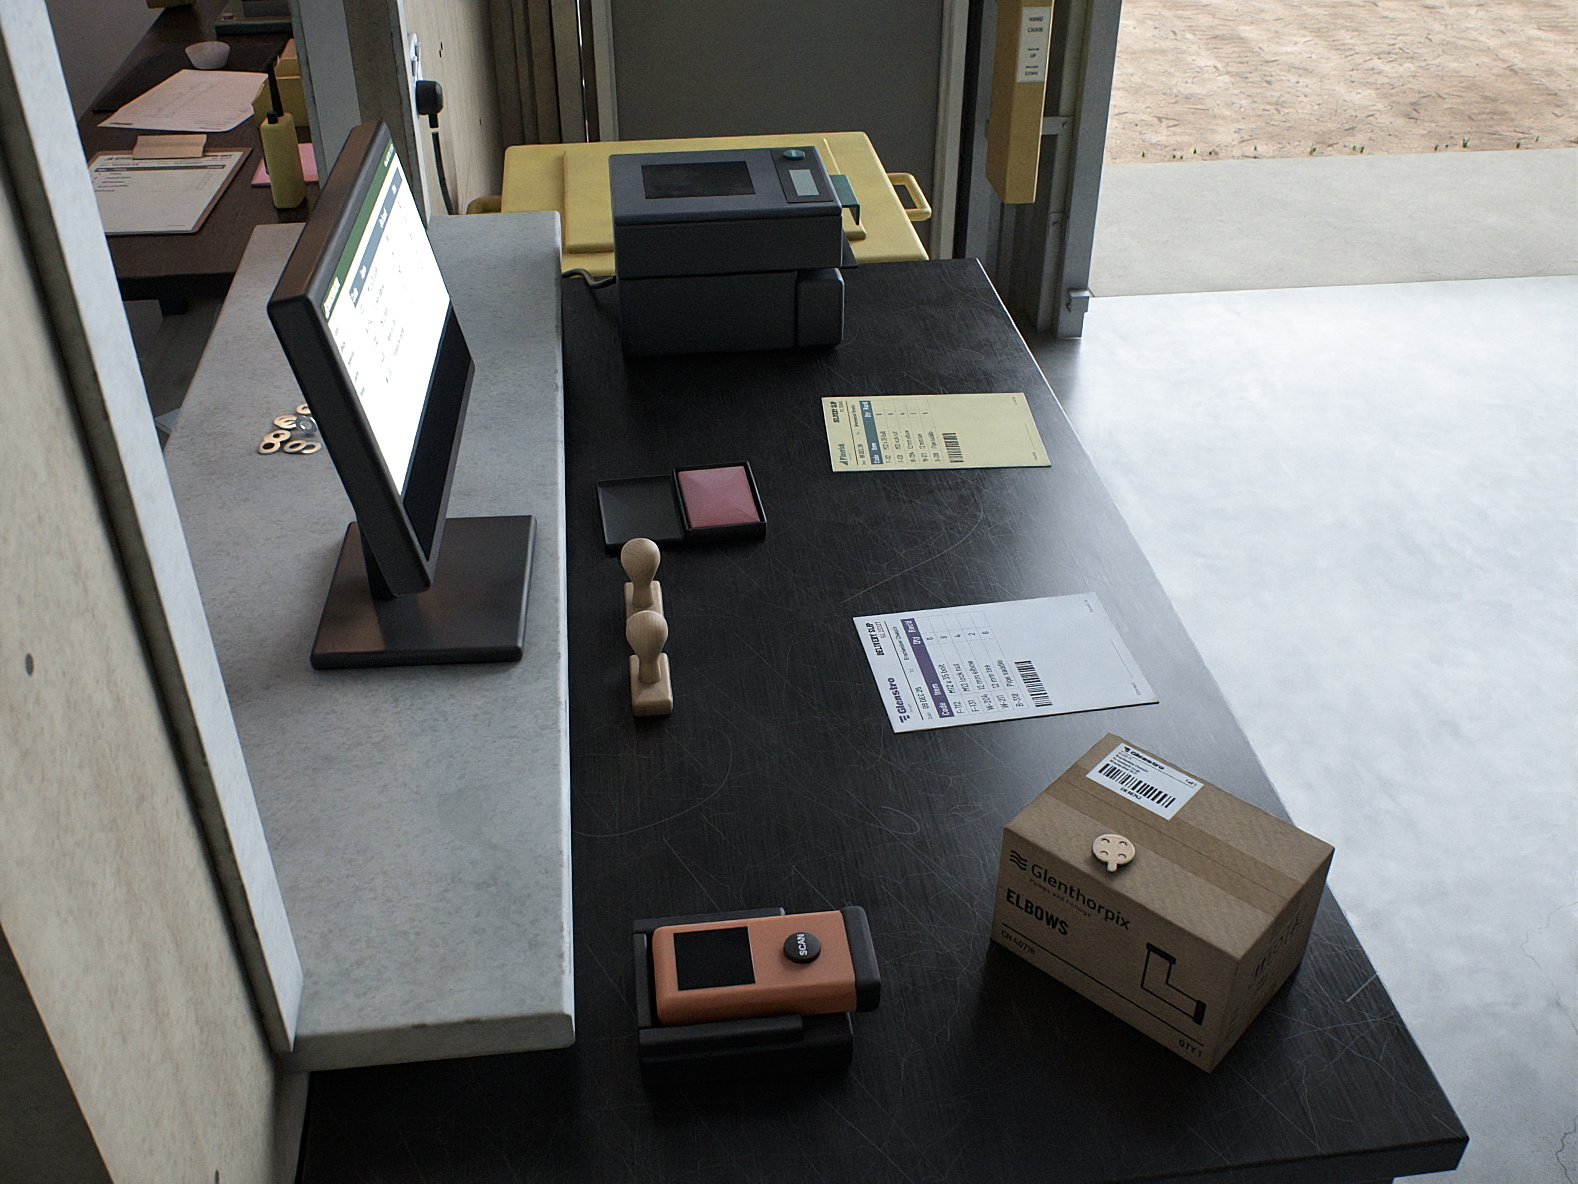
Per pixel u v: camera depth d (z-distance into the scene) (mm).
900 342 1694
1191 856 913
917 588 1311
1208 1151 863
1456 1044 2046
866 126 3557
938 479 1457
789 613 1282
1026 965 974
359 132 1088
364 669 1090
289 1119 847
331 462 1325
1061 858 912
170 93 2465
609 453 1496
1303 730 2573
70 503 578
